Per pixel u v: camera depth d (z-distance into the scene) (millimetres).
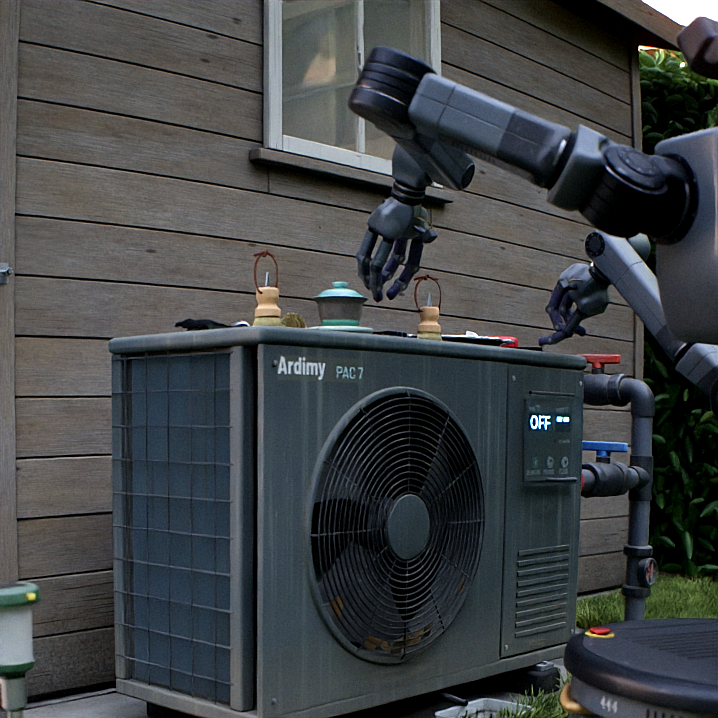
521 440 2261
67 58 2149
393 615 2108
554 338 2297
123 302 2342
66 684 2384
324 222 2703
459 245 3064
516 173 1540
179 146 2376
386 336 1945
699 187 1479
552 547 2384
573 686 1697
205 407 1883
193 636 1982
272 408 1789
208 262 2479
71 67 2160
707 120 4015
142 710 2293
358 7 2649
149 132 2317
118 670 2142
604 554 3804
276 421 1798
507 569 2284
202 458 1909
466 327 3129
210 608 1924
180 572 1983
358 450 1909
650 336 4372
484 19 3024
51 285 2217
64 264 2230
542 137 1471
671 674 1494
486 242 3146
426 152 1739
